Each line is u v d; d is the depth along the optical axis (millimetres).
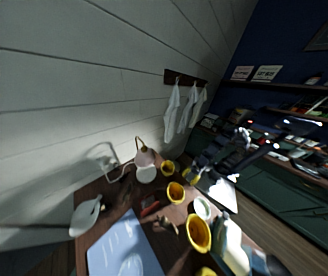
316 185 709
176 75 532
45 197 357
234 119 1043
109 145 460
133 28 283
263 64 961
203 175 796
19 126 219
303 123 313
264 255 266
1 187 249
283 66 870
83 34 218
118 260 281
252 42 957
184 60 532
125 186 491
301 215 851
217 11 514
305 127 303
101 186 477
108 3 220
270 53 898
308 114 813
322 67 726
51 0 168
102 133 398
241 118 1012
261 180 1016
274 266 274
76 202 403
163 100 588
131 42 299
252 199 1236
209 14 482
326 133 829
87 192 444
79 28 209
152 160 425
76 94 268
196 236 342
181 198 412
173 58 465
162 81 495
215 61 843
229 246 274
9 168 242
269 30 848
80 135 336
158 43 367
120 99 378
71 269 652
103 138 414
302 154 854
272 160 835
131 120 482
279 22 792
